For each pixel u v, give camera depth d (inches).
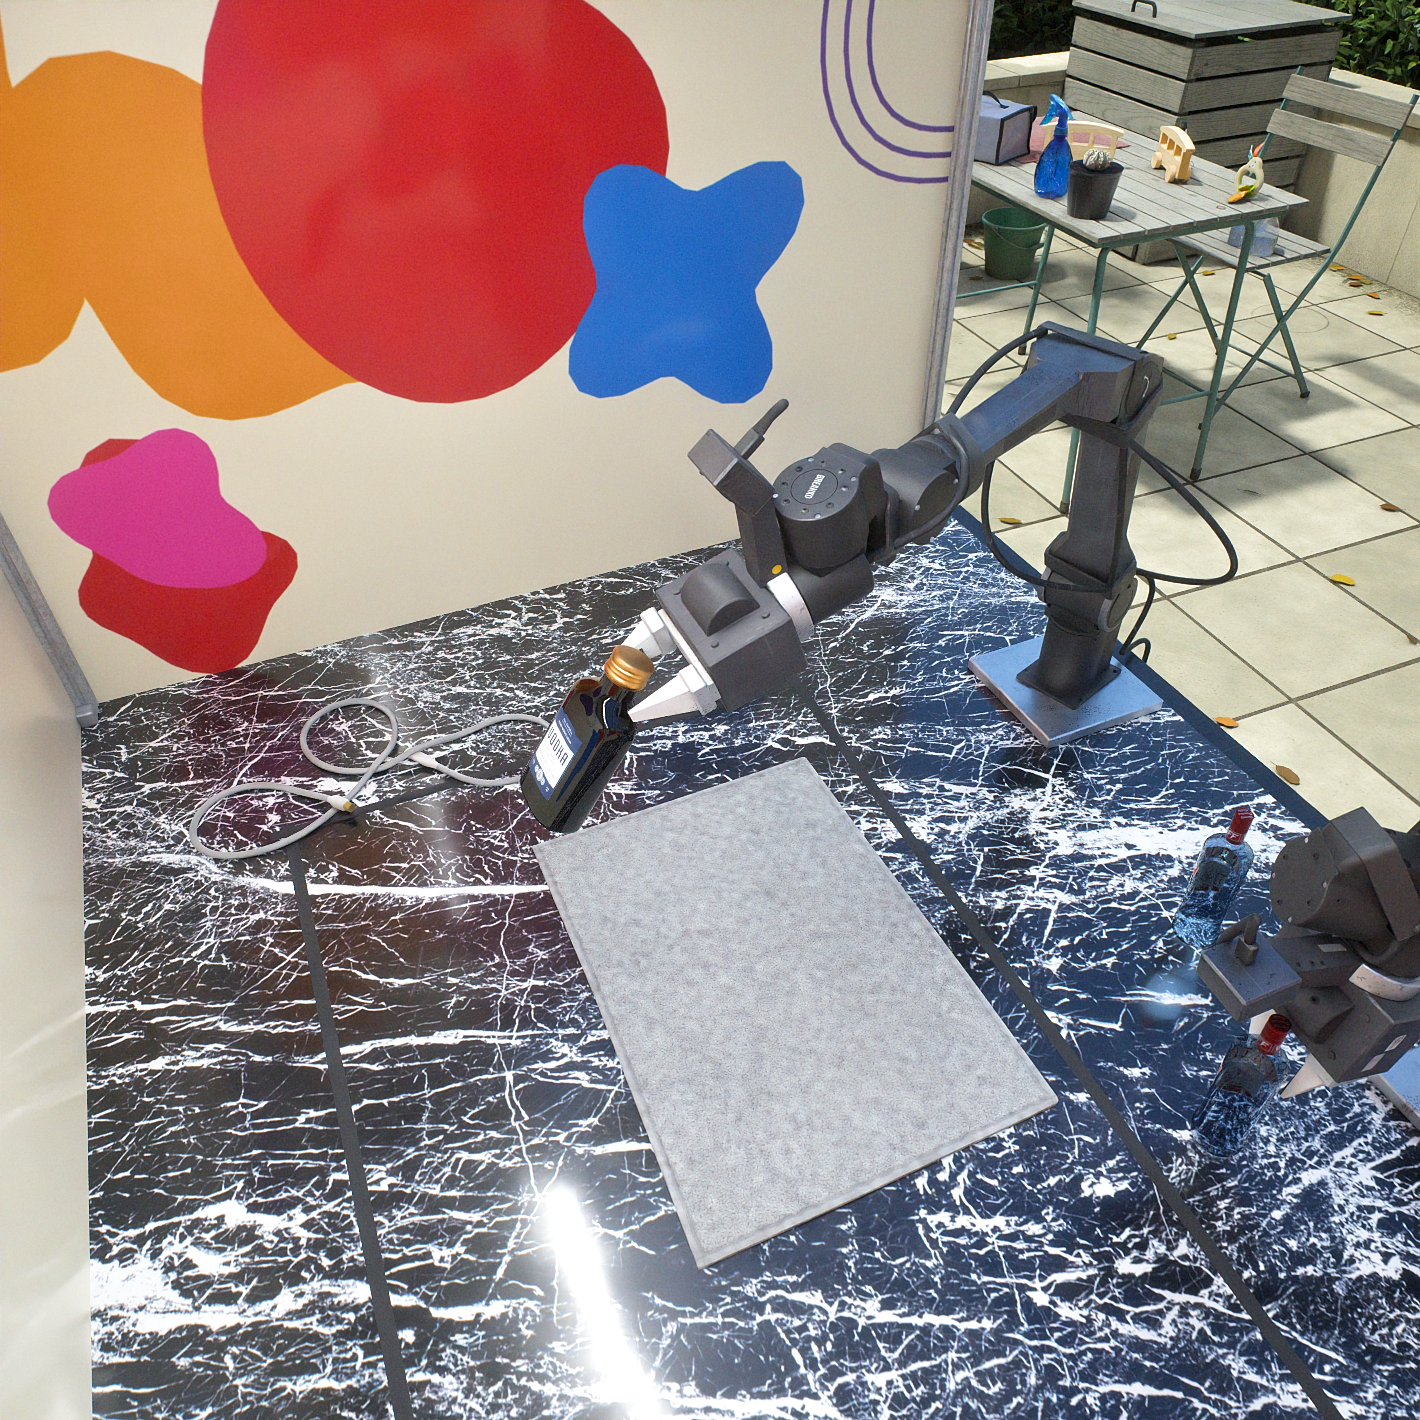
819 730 47.98
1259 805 44.22
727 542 59.13
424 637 53.42
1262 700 93.41
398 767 46.75
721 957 39.05
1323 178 164.80
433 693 50.30
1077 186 98.05
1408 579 105.97
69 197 38.23
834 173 48.96
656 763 46.64
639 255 47.66
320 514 48.99
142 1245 32.12
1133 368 35.24
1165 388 136.78
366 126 40.54
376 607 53.01
